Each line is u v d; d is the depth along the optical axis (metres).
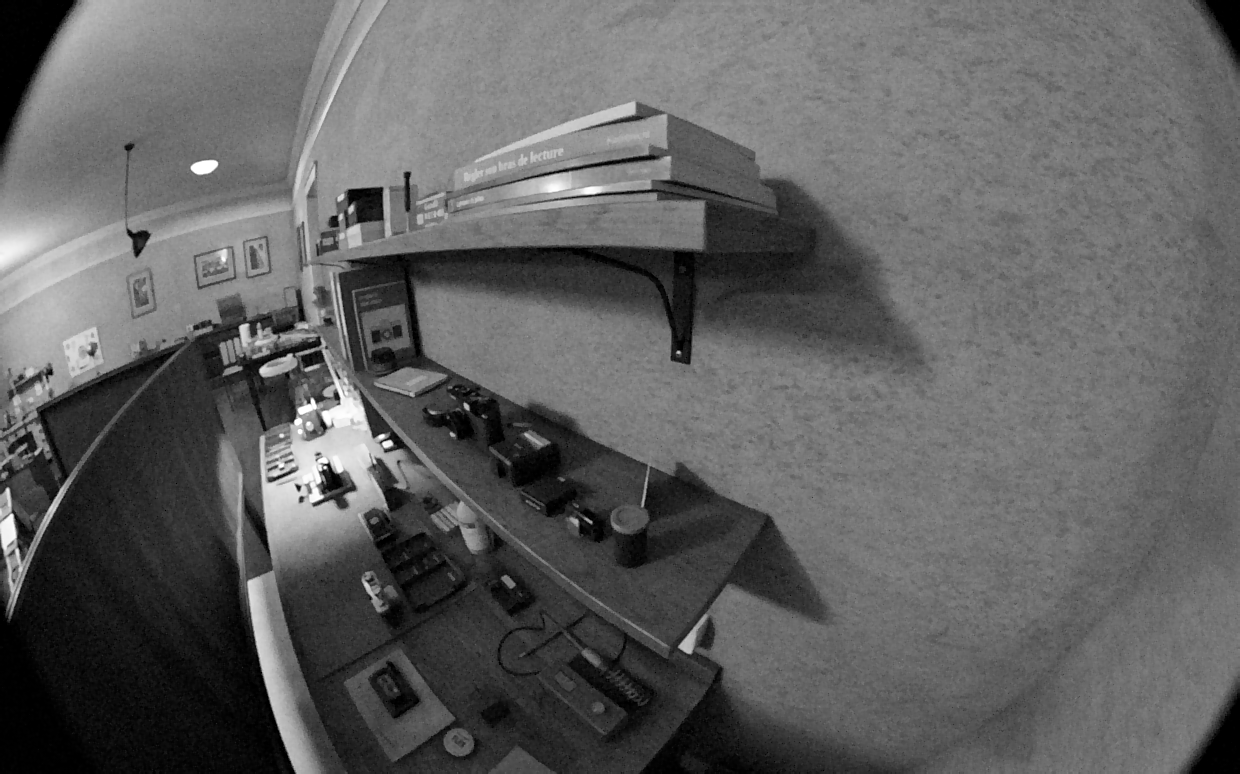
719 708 0.580
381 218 0.652
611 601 0.290
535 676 0.537
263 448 1.089
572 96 0.395
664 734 0.442
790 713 0.462
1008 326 0.205
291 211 4.030
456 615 0.640
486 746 0.391
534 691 0.507
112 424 0.203
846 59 0.216
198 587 0.326
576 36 0.360
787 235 0.225
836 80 0.229
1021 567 0.218
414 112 0.665
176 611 0.215
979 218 0.199
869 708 0.361
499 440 0.492
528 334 0.576
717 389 0.395
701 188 0.186
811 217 0.286
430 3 0.537
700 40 0.282
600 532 0.358
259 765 0.160
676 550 0.349
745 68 0.270
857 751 0.389
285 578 0.593
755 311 0.345
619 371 0.476
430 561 0.760
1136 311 0.119
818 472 0.347
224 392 3.277
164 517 0.301
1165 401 0.104
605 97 0.368
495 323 0.630
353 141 1.046
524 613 0.671
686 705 0.494
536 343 0.569
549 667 0.509
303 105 1.788
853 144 0.243
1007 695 0.218
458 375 0.775
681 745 0.763
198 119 1.095
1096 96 0.088
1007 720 0.197
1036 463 0.205
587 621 0.666
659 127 0.167
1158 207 0.079
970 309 0.224
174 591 0.237
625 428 0.499
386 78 0.751
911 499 0.290
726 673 0.529
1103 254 0.133
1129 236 0.110
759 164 0.298
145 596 0.154
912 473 0.285
